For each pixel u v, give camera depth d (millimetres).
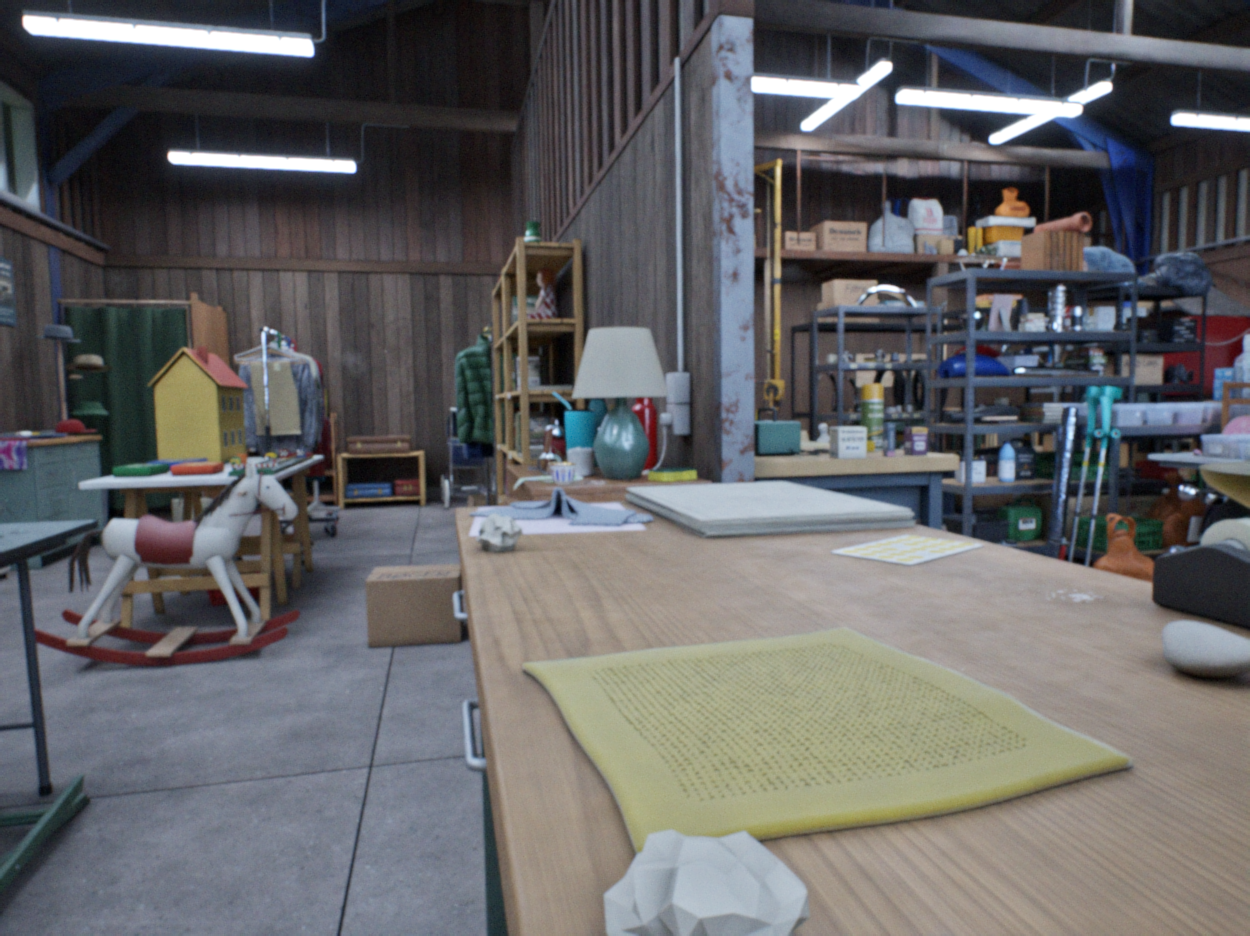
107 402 7247
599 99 3386
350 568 5328
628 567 859
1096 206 10411
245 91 8325
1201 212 9045
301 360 5731
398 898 1745
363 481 8871
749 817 329
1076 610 660
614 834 327
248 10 7447
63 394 6558
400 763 2410
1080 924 267
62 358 6547
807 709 445
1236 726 425
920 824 331
